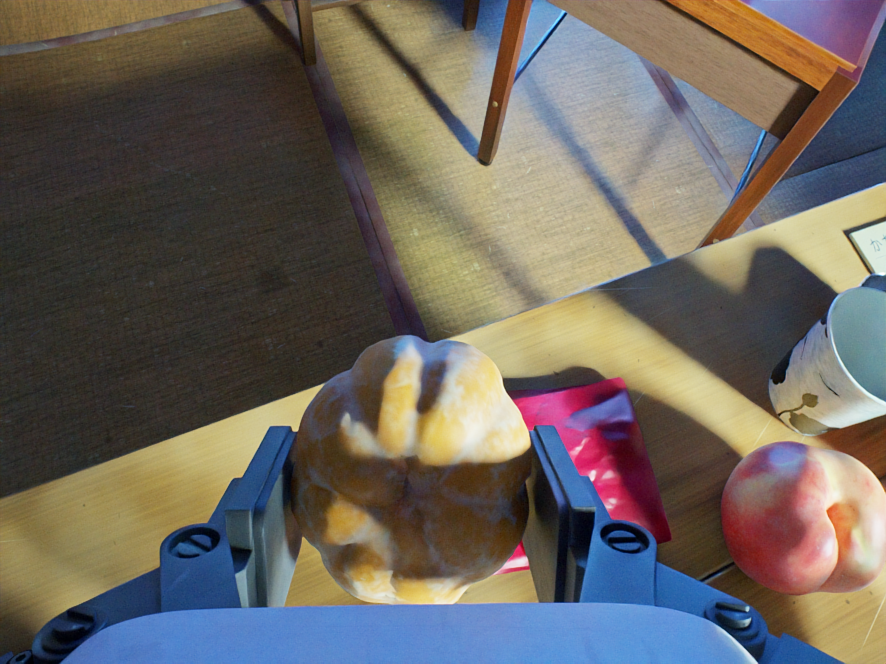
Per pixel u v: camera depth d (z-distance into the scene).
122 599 0.104
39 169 1.267
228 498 0.135
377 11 1.570
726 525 0.364
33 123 1.314
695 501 0.403
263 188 1.308
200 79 1.413
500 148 1.428
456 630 0.081
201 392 1.113
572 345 0.440
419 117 1.439
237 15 1.510
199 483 0.373
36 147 1.289
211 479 0.375
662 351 0.446
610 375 0.434
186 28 1.475
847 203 0.528
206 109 1.378
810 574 0.324
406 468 0.130
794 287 0.483
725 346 0.454
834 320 0.408
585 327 0.448
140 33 1.454
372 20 1.554
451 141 1.420
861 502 0.333
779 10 0.848
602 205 1.392
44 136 1.303
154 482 0.370
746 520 0.345
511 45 1.118
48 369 1.097
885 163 1.556
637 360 0.441
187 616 0.083
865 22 0.858
